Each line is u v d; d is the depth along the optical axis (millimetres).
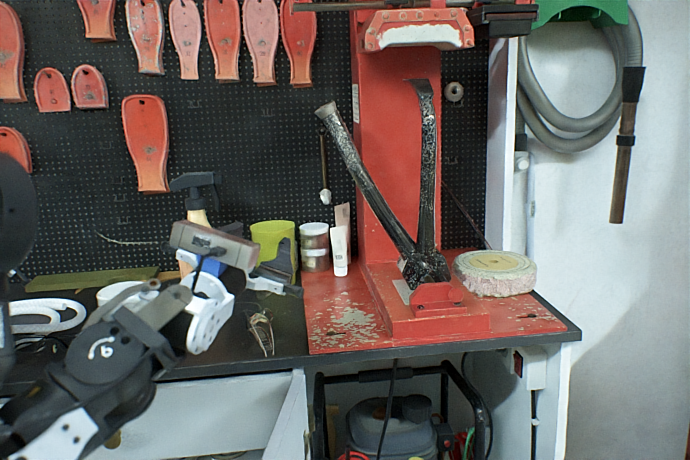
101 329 502
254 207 1266
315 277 1188
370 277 1100
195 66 1169
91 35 1121
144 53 1141
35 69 1146
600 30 1286
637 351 1510
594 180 1375
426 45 1069
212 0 1133
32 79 1149
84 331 499
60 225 1228
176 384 876
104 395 470
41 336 898
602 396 1534
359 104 1087
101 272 1243
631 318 1483
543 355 1001
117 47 1154
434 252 978
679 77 1334
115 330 502
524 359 1016
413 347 893
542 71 1294
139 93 1179
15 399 481
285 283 645
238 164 1239
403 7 957
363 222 1148
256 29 1155
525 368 1015
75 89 1143
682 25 1304
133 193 1229
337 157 1260
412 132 1108
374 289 1056
